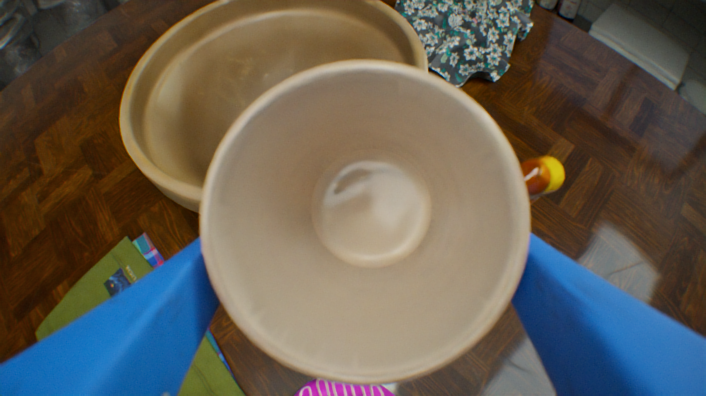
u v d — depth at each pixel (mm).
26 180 426
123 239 369
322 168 176
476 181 107
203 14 373
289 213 150
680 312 292
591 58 488
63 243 373
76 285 340
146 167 262
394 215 183
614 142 406
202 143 384
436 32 454
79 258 362
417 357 87
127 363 54
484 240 104
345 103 109
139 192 404
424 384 289
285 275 124
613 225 351
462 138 100
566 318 64
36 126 481
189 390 286
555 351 67
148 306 66
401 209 183
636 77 467
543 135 416
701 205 352
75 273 353
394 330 107
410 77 85
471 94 454
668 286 309
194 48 385
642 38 1254
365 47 390
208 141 392
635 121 423
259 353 309
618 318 55
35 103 512
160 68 355
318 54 425
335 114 118
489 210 101
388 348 97
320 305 122
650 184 373
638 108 435
